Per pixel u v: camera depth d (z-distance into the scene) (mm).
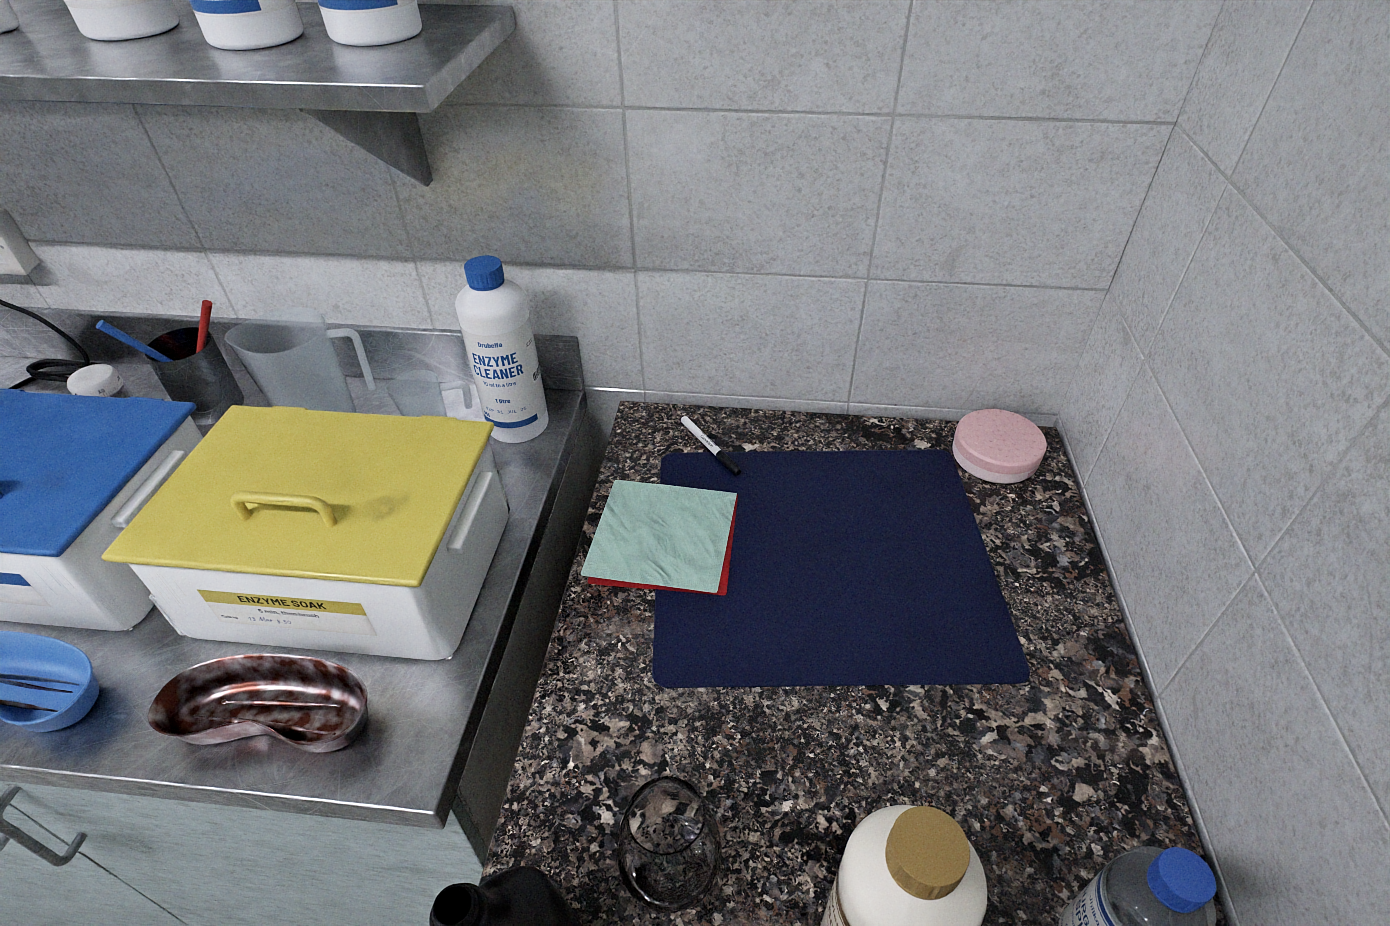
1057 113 825
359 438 854
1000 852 670
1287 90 639
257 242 1043
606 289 1035
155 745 750
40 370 1199
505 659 871
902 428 1079
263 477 810
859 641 826
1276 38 658
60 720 744
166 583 764
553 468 1027
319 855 881
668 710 771
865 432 1073
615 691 787
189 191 1002
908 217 921
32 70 667
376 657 819
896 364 1066
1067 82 804
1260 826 610
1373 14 549
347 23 693
